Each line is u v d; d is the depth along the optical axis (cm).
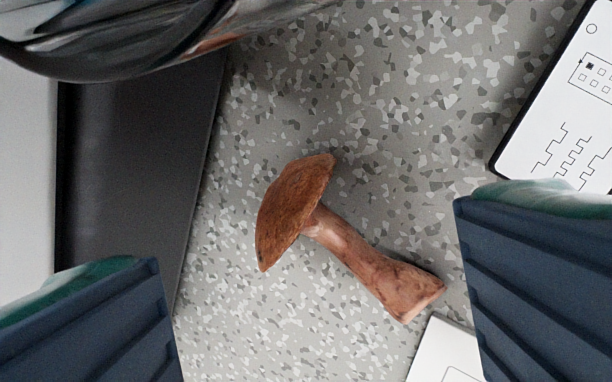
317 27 15.5
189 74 15.1
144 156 15.3
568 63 11.4
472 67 13.8
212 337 24.0
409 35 14.3
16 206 12.2
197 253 22.2
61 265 16.2
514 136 12.6
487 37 13.4
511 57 13.3
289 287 20.3
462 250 7.2
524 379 5.9
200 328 24.2
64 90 12.7
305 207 14.6
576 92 11.6
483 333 6.9
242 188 19.5
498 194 6.3
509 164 12.9
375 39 14.8
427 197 16.0
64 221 15.1
